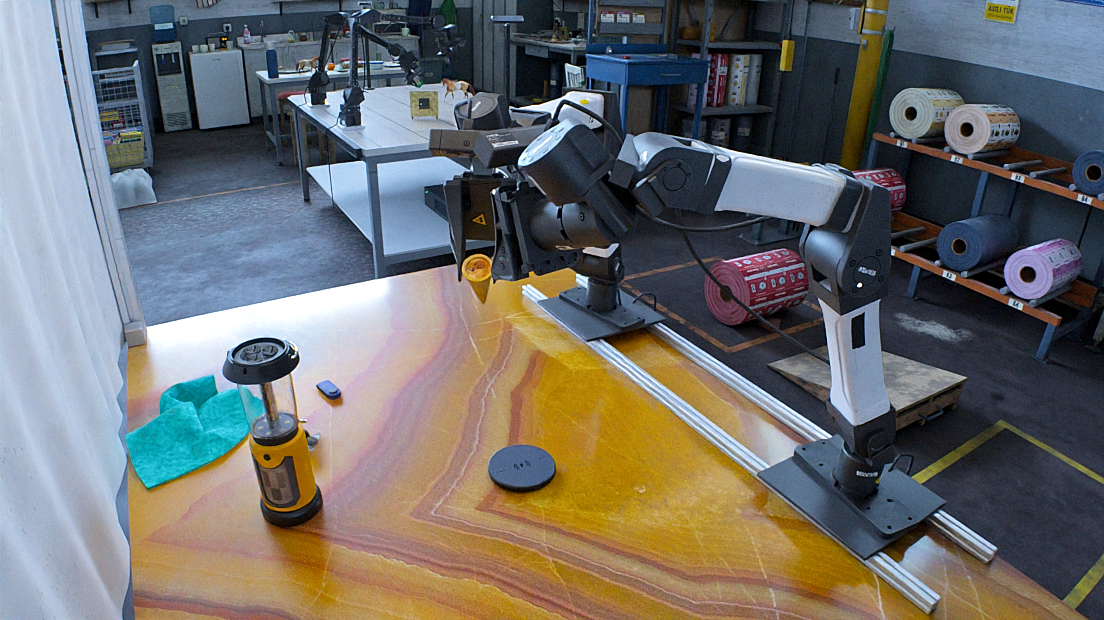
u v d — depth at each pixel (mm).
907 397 2311
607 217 614
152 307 3074
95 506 680
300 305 1435
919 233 3723
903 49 4098
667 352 1295
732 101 5014
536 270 704
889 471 940
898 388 2392
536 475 948
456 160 5712
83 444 707
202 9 6822
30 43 796
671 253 3861
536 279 1591
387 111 3704
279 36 7369
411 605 749
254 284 3335
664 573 803
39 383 580
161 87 6654
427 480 946
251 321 1362
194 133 6835
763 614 747
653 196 602
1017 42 3437
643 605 759
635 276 3541
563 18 7494
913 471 2139
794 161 5139
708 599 767
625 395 1157
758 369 2719
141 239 3909
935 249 3754
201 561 785
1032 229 3634
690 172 598
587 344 1311
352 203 3812
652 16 4618
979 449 2244
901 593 767
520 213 684
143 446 958
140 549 792
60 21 988
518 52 7661
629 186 604
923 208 4258
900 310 3272
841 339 754
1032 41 3358
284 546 818
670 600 766
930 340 2988
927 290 3516
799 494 897
